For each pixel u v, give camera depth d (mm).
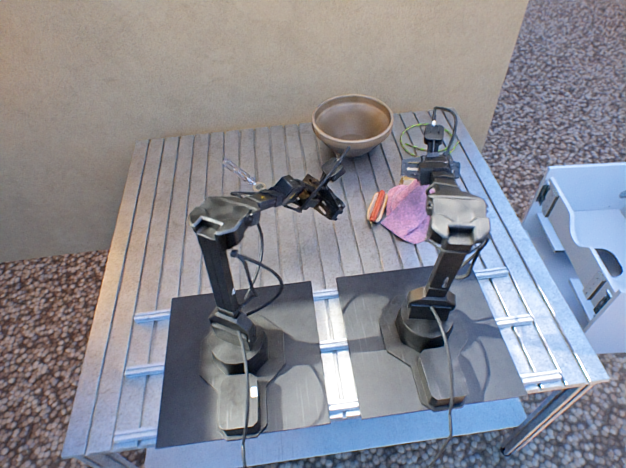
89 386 1057
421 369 989
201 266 1296
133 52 1538
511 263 1248
